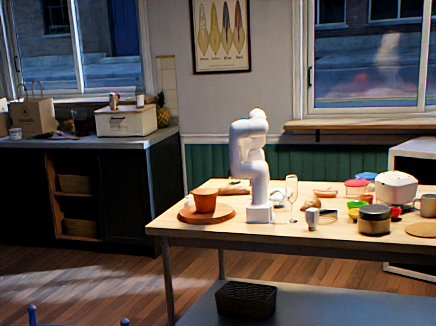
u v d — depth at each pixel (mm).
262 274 4954
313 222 3117
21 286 5185
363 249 2988
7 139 5720
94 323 4475
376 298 3840
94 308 4691
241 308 3753
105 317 4543
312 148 5158
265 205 3314
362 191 3630
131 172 5232
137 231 5415
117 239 5526
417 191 3539
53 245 5941
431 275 4521
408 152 4355
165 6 5249
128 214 5391
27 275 5383
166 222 3466
